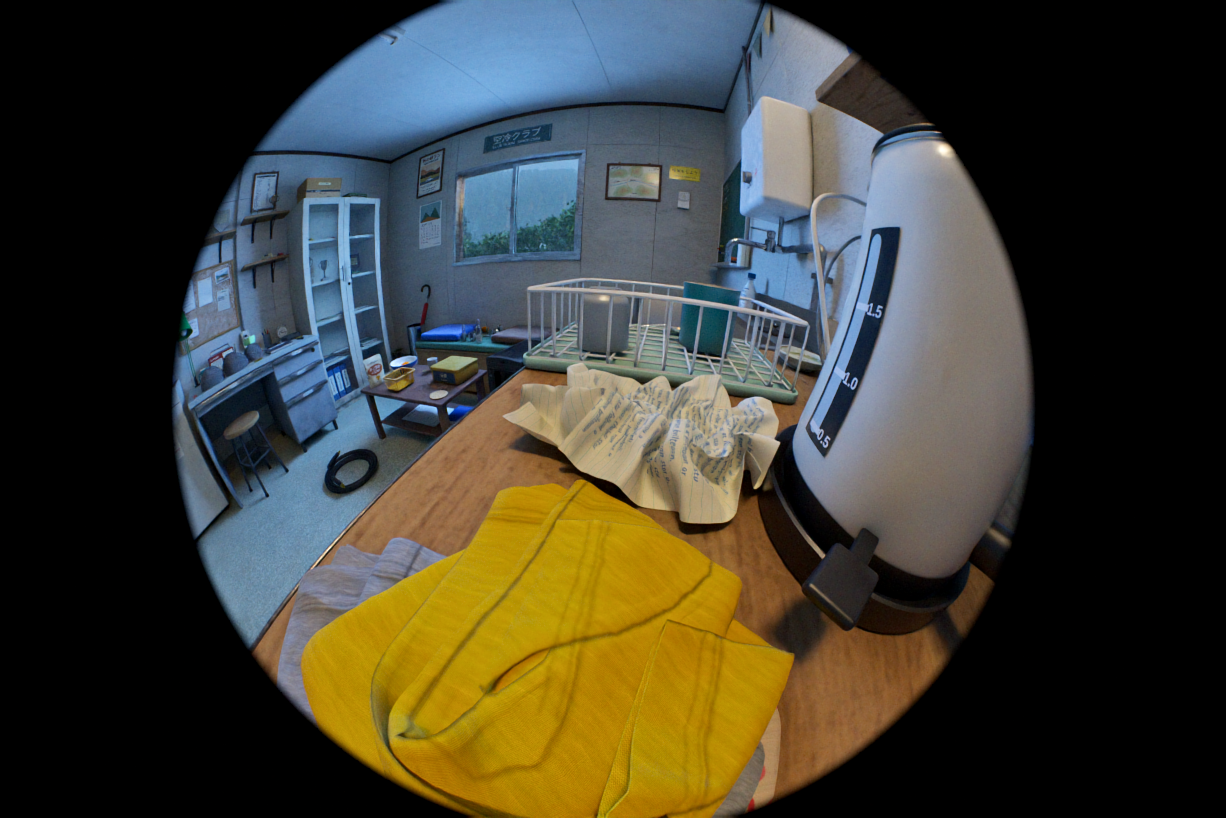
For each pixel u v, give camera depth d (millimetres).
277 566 540
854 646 60
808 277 567
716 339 359
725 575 93
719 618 74
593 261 1967
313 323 1334
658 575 89
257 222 676
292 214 923
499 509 128
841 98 111
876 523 74
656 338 467
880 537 72
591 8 391
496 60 729
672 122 1352
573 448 168
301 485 991
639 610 74
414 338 2315
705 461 153
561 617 66
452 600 72
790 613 86
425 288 2308
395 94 734
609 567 87
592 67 904
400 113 977
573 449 168
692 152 1445
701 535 132
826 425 110
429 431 1434
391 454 1392
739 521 139
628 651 60
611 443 176
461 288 2248
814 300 488
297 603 51
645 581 85
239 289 735
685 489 133
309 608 51
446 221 1980
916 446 62
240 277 712
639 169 1579
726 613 76
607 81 1061
